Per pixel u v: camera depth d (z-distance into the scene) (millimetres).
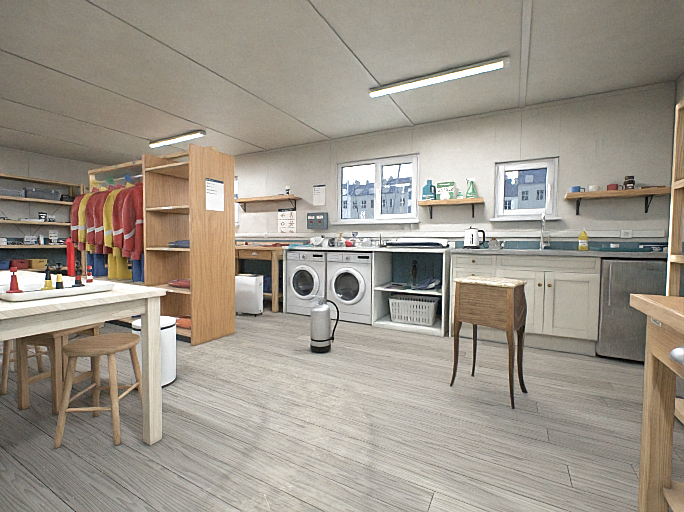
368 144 4294
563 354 2797
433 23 2137
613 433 1637
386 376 2308
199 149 2926
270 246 4443
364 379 2255
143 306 1483
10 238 5147
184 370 2384
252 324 3718
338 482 1289
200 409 1836
